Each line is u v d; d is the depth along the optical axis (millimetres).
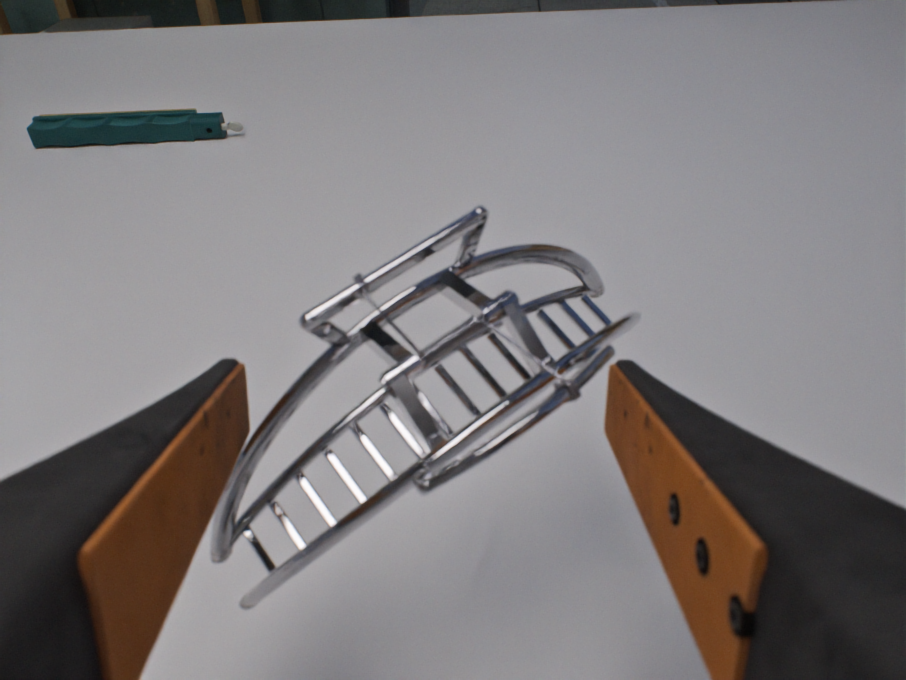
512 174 391
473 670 180
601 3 4133
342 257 334
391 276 131
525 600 194
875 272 304
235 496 143
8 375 279
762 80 482
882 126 417
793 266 310
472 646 184
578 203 363
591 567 201
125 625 84
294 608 195
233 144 442
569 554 204
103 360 283
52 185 409
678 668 177
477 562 204
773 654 76
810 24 572
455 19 631
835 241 324
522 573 200
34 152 448
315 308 125
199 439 112
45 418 259
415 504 221
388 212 365
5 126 485
